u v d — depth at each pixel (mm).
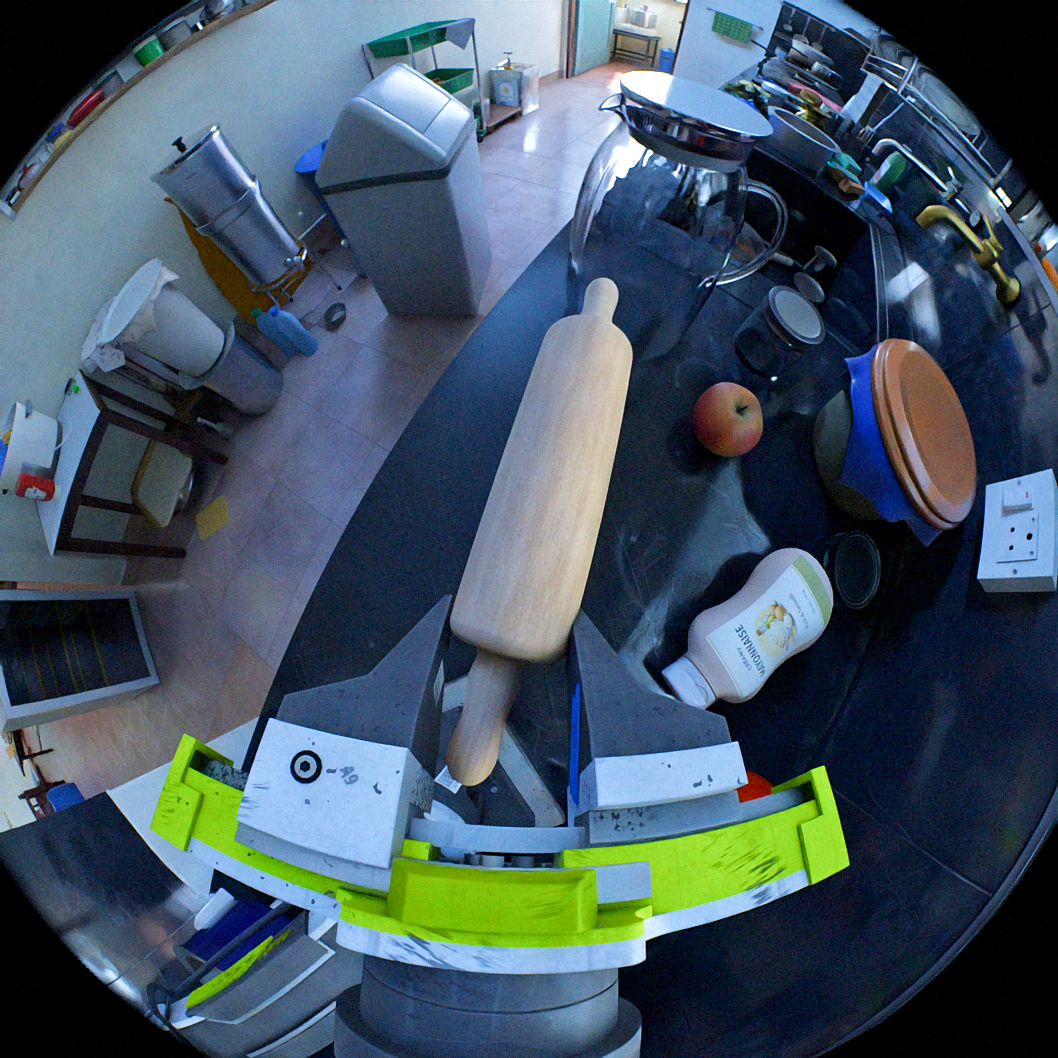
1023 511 111
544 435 118
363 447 1158
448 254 879
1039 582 82
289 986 59
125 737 1056
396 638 316
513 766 283
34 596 559
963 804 78
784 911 163
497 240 1247
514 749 285
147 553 938
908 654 229
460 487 329
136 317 506
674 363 336
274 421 1189
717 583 310
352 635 318
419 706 80
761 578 265
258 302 1129
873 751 210
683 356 337
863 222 377
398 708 78
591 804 64
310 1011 52
